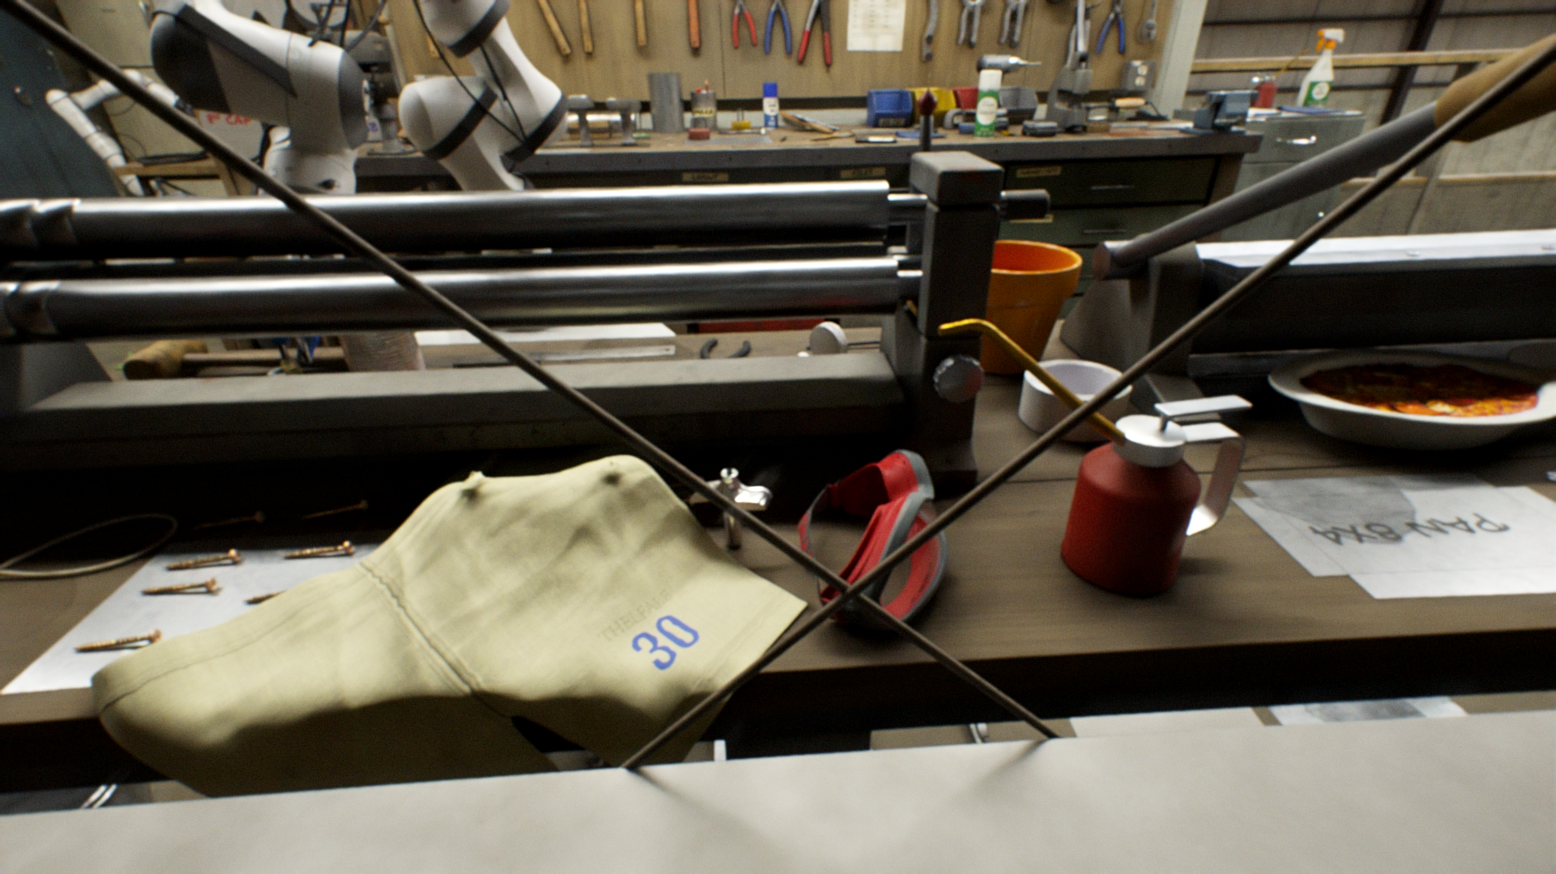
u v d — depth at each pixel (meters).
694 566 0.525
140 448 0.613
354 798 0.267
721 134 2.659
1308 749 0.279
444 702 0.436
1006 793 0.264
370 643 0.456
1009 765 0.274
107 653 0.472
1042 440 0.215
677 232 0.627
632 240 0.632
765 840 0.250
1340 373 0.745
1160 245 0.645
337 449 0.625
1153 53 2.892
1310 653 0.470
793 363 0.728
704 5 2.708
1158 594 0.505
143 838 0.256
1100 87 2.940
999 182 0.526
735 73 2.826
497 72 1.083
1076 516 0.514
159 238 0.602
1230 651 0.465
